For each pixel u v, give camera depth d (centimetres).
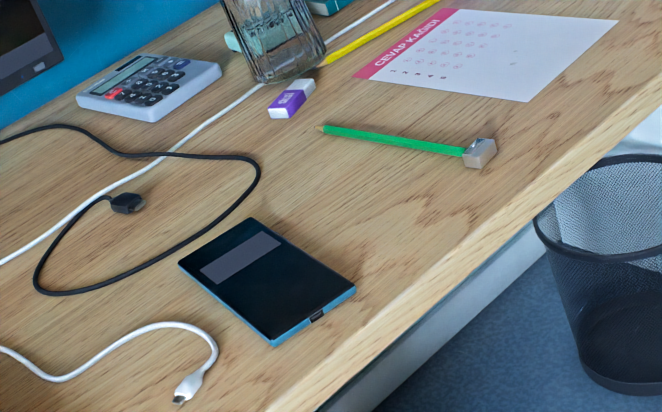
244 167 90.4
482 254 72.8
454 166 80.0
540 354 169.0
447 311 176.4
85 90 113.6
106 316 76.8
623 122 80.6
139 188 93.0
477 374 169.5
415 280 69.2
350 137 88.8
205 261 77.4
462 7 105.8
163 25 126.2
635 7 93.9
